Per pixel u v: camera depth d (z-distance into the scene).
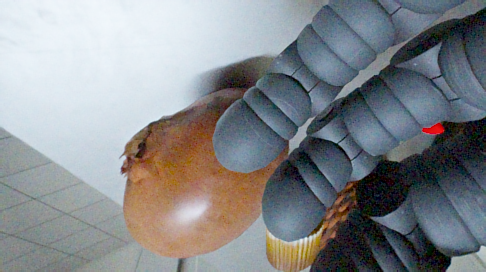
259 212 0.072
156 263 0.470
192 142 0.062
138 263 0.471
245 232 0.213
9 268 0.933
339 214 0.239
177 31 0.087
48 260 1.013
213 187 0.057
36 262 0.986
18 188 0.783
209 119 0.068
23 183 0.783
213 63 0.102
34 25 0.066
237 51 0.105
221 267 0.228
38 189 0.821
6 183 0.755
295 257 0.145
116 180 0.108
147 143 0.064
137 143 0.065
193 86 0.103
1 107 0.072
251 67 0.114
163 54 0.089
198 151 0.060
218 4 0.089
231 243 0.210
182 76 0.097
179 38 0.088
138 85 0.090
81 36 0.073
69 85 0.078
